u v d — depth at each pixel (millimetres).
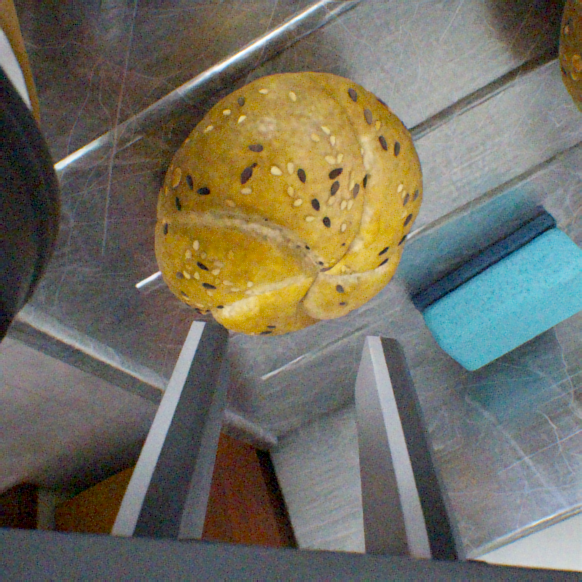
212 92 153
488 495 326
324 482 371
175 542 56
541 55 185
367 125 138
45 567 53
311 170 131
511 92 195
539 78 194
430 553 69
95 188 167
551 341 357
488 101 195
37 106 70
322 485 371
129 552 55
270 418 369
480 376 365
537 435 332
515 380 354
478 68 181
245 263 145
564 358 348
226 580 53
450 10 159
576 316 359
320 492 369
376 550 89
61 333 210
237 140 128
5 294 51
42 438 1971
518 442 334
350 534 347
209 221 143
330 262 153
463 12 161
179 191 140
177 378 97
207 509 409
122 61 139
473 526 321
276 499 395
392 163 144
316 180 132
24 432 1893
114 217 179
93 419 1987
